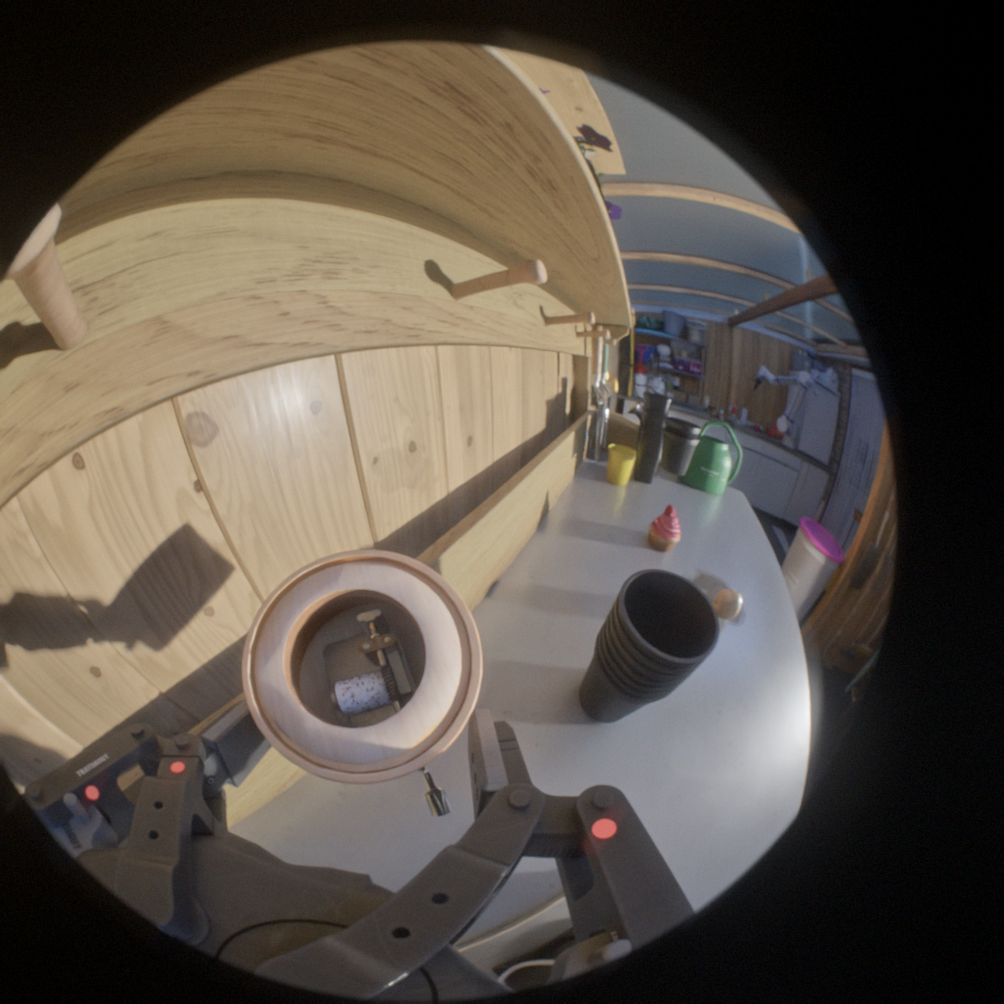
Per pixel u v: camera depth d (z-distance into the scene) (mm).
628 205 466
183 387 75
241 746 62
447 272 151
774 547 1209
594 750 177
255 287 78
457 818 151
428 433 293
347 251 99
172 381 71
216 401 135
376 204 104
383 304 128
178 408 119
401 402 251
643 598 192
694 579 312
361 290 115
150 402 67
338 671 103
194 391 122
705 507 466
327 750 60
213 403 134
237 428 152
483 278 141
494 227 143
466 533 276
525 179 71
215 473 149
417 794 175
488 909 66
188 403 122
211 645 168
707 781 89
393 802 169
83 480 81
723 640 211
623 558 391
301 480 200
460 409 324
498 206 108
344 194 87
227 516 163
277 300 88
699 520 431
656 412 489
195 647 158
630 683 146
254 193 60
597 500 551
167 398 75
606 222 96
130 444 101
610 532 452
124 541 109
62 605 73
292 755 58
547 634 307
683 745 138
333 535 238
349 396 208
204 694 166
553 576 388
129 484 106
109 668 100
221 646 175
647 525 451
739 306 919
